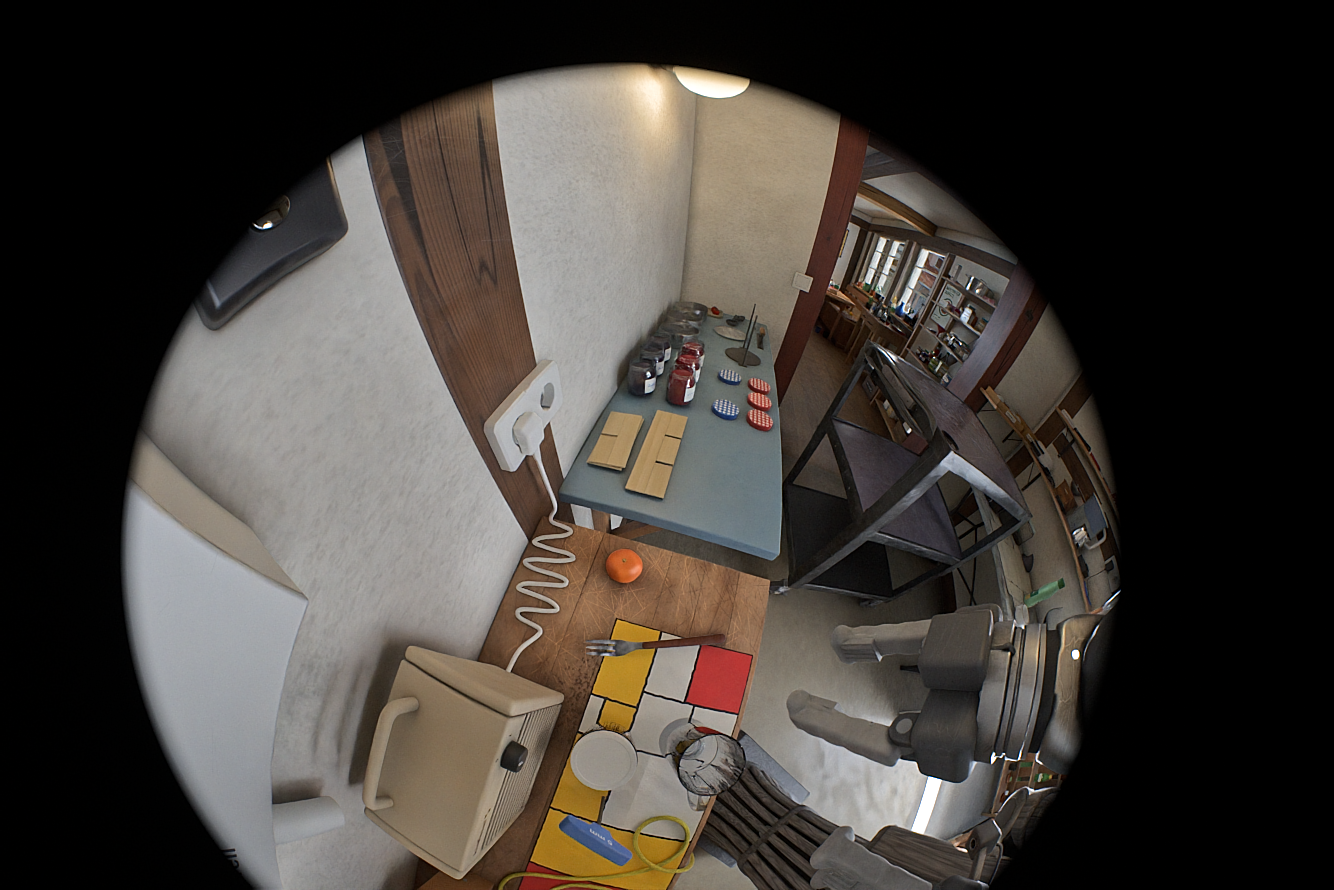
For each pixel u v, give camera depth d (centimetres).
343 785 14.3
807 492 134.4
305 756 10.9
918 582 92.6
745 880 70.9
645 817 30.7
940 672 7.0
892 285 151.9
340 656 16.3
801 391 207.6
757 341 85.3
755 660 40.5
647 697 38.6
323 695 14.1
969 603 99.1
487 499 33.9
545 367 32.5
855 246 185.4
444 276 13.6
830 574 115.3
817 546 121.2
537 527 50.0
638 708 37.9
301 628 12.4
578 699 38.6
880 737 9.3
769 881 31.9
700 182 47.4
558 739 36.0
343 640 16.6
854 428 91.4
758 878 35.2
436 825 14.1
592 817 30.7
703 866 77.5
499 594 43.7
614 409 64.5
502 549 41.1
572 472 56.3
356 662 18.1
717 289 95.1
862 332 203.2
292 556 11.3
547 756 34.9
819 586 112.4
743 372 74.1
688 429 61.6
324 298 6.5
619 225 31.4
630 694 38.8
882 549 120.7
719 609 44.0
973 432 43.5
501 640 42.0
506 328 24.1
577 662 40.8
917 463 46.8
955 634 7.1
